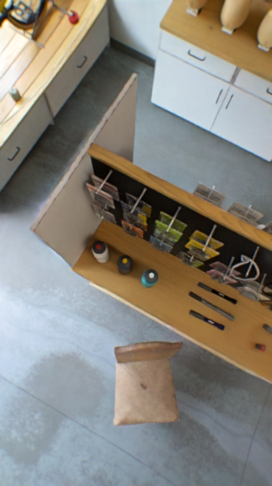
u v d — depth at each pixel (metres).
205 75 2.176
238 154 2.749
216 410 2.215
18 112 2.225
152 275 1.317
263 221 2.601
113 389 2.213
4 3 2.067
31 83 2.294
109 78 2.877
